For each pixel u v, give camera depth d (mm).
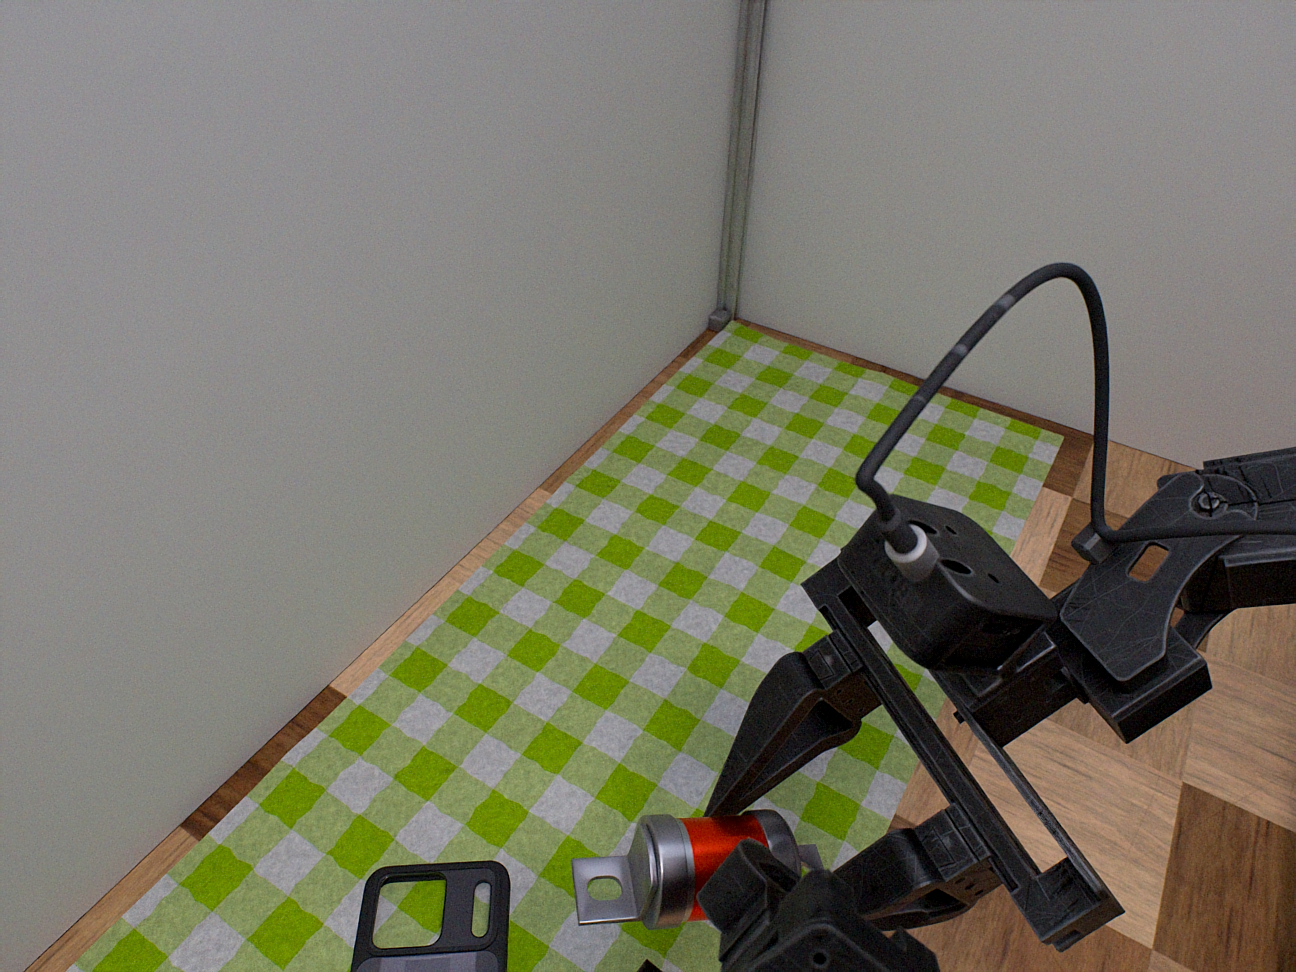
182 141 397
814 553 736
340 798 567
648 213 783
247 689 564
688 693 632
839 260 902
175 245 412
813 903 200
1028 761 600
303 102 443
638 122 715
